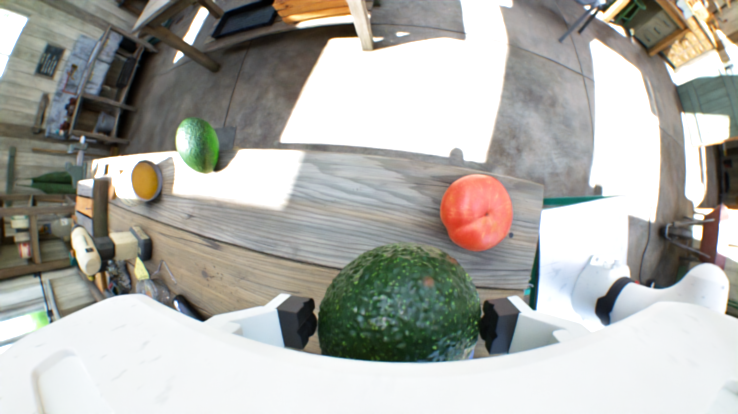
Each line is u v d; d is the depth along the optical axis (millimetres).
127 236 327
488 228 201
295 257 312
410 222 285
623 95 799
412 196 284
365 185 293
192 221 346
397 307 60
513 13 954
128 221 401
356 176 294
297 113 1227
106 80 1202
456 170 274
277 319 77
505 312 65
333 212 301
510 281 265
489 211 202
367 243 295
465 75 1064
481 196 201
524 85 1000
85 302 411
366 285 67
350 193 296
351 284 73
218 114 1329
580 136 942
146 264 387
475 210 202
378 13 1122
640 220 831
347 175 296
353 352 62
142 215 389
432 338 56
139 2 1020
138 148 1551
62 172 911
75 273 511
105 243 255
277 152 311
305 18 948
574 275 374
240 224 326
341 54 1173
